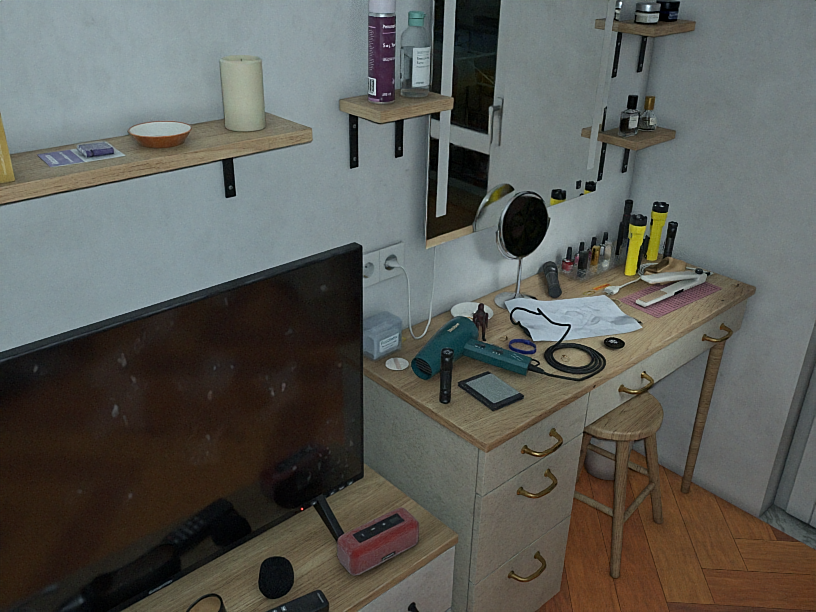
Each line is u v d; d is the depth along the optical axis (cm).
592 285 225.0
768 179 217.8
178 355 130.4
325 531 169.3
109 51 127.2
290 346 146.6
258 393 145.3
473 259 209.5
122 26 127.2
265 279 137.1
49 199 129.0
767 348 232.6
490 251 213.3
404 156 179.3
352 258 149.3
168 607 150.6
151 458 134.1
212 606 147.6
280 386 148.4
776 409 236.2
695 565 233.5
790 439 245.3
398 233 186.8
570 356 189.6
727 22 213.6
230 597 152.9
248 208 155.7
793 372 228.8
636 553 237.2
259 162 153.6
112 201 136.3
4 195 109.5
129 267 142.9
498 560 181.4
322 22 152.2
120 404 126.2
